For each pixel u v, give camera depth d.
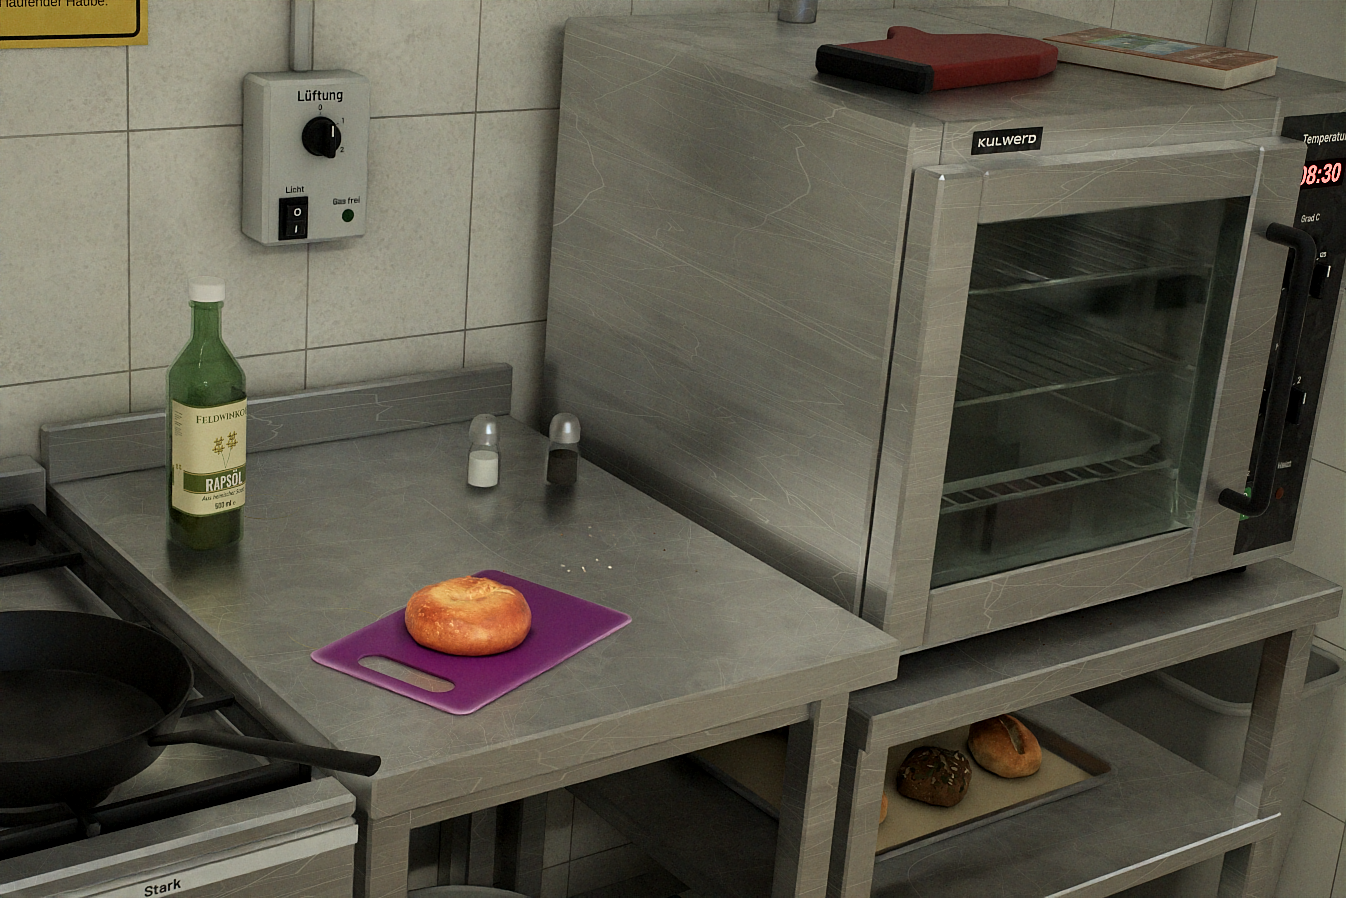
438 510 2.182
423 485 2.245
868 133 1.960
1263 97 2.197
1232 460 2.282
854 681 1.949
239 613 1.912
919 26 2.483
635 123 2.253
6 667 1.759
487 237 2.417
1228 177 2.128
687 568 2.092
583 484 2.286
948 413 1.995
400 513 2.166
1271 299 2.233
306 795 1.649
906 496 1.997
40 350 2.143
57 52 2.057
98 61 2.084
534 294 2.481
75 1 2.049
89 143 2.105
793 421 2.106
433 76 2.309
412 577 2.018
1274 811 2.558
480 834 2.587
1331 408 2.999
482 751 1.711
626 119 2.265
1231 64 2.244
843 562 2.074
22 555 2.097
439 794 1.698
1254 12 3.013
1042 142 2.015
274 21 2.180
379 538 2.101
